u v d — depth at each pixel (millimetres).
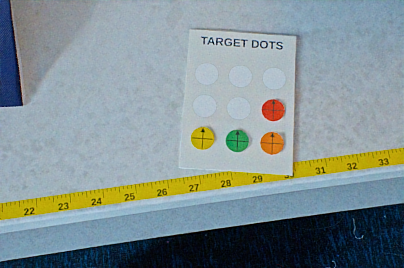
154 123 521
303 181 511
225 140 517
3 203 499
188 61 536
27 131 517
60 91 527
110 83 530
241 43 542
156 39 543
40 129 517
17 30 542
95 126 519
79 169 509
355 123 526
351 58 543
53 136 516
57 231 1191
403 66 542
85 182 506
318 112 528
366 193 1228
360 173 514
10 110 521
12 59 520
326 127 524
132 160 512
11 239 1185
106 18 547
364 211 1421
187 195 505
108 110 524
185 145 515
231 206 1213
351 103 531
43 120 520
